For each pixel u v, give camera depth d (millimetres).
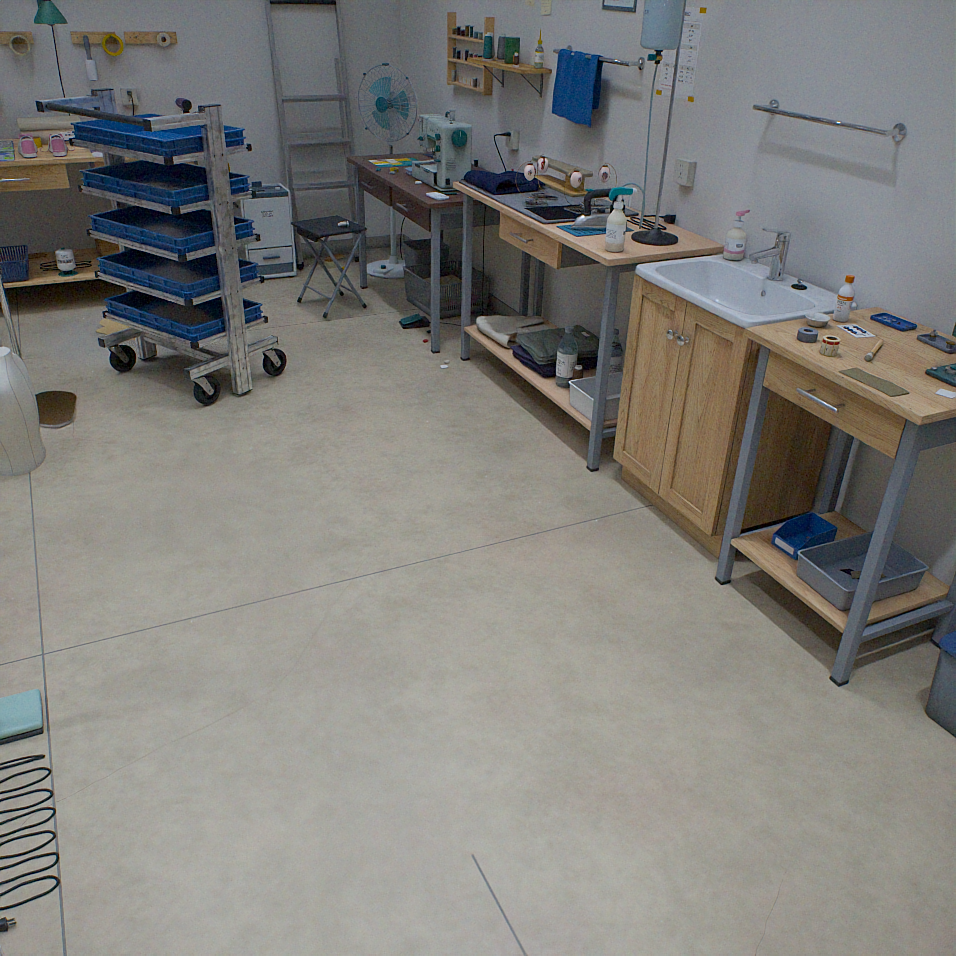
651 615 2697
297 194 5707
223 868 1906
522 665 2487
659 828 2026
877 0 2468
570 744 2238
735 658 2538
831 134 2698
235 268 3712
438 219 4144
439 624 2632
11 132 4887
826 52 2656
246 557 2900
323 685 2396
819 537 2665
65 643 2514
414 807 2058
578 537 3056
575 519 3156
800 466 2924
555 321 4453
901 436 2098
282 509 3160
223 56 5160
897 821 2061
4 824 1987
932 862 1968
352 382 4134
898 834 2030
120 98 5035
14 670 2413
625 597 2771
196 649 2507
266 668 2448
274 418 3786
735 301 3009
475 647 2547
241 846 1954
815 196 2800
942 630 2576
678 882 1907
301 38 5293
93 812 2021
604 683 2433
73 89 4918
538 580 2835
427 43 5188
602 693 2400
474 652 2529
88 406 3836
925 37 2360
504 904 1851
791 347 2328
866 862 1963
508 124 4500
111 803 2044
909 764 2212
